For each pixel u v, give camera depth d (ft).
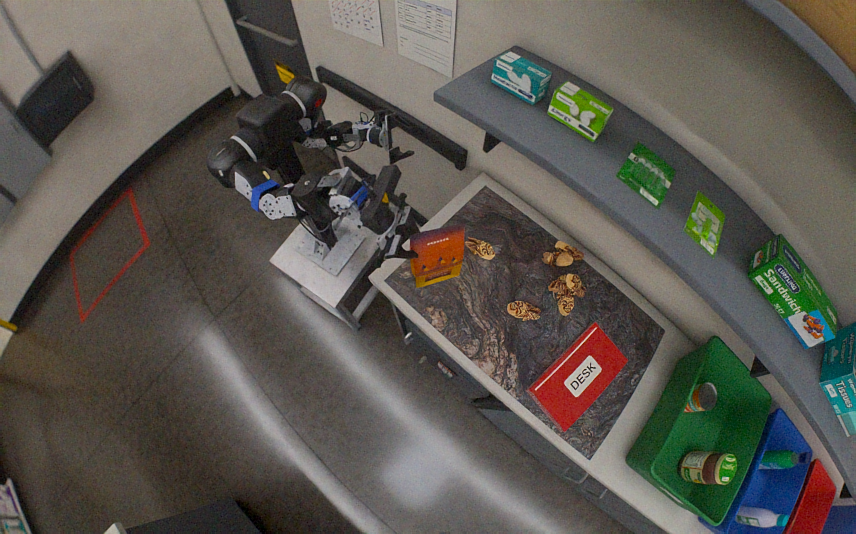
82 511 3.258
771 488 1.480
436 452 4.691
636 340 2.500
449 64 2.564
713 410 2.111
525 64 1.565
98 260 6.343
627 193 1.376
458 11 2.078
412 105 3.416
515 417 2.731
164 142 7.850
